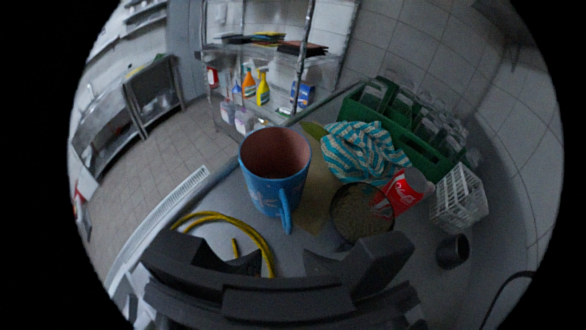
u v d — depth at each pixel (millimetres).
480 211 189
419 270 209
